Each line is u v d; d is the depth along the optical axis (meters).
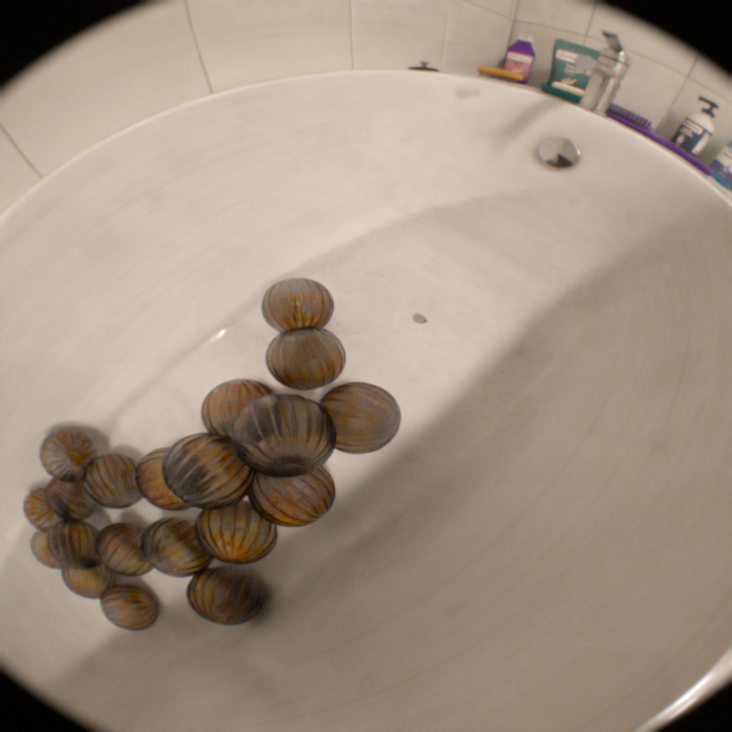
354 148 0.332
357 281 0.535
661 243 0.235
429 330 0.499
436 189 0.441
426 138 0.337
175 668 0.174
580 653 0.051
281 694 0.099
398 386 0.465
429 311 0.511
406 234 0.534
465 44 0.189
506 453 0.337
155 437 0.428
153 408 0.443
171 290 0.364
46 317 0.223
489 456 0.362
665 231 0.220
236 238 0.375
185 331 0.439
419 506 0.365
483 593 0.146
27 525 0.284
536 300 0.474
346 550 0.358
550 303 0.456
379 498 0.399
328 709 0.071
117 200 0.196
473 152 0.343
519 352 0.476
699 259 0.174
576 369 0.351
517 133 0.267
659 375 0.188
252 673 0.145
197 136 0.190
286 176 0.328
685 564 0.056
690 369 0.151
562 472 0.217
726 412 0.095
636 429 0.174
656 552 0.077
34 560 0.251
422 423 0.443
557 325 0.446
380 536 0.352
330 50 0.161
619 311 0.318
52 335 0.246
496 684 0.057
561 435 0.271
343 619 0.207
